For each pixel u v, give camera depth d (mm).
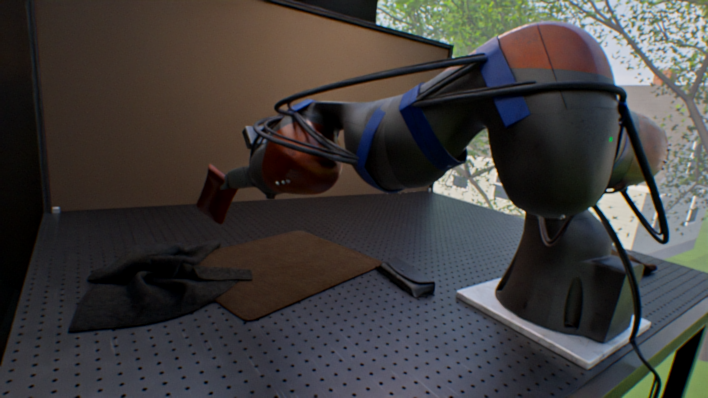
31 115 1904
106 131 1253
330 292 860
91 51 1182
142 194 1358
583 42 387
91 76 1197
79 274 831
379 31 1769
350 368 611
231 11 1385
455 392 579
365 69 1774
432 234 1373
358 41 1717
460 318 806
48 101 1152
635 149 433
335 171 623
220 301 768
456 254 1188
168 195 1409
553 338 727
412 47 1902
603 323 722
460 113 459
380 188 552
